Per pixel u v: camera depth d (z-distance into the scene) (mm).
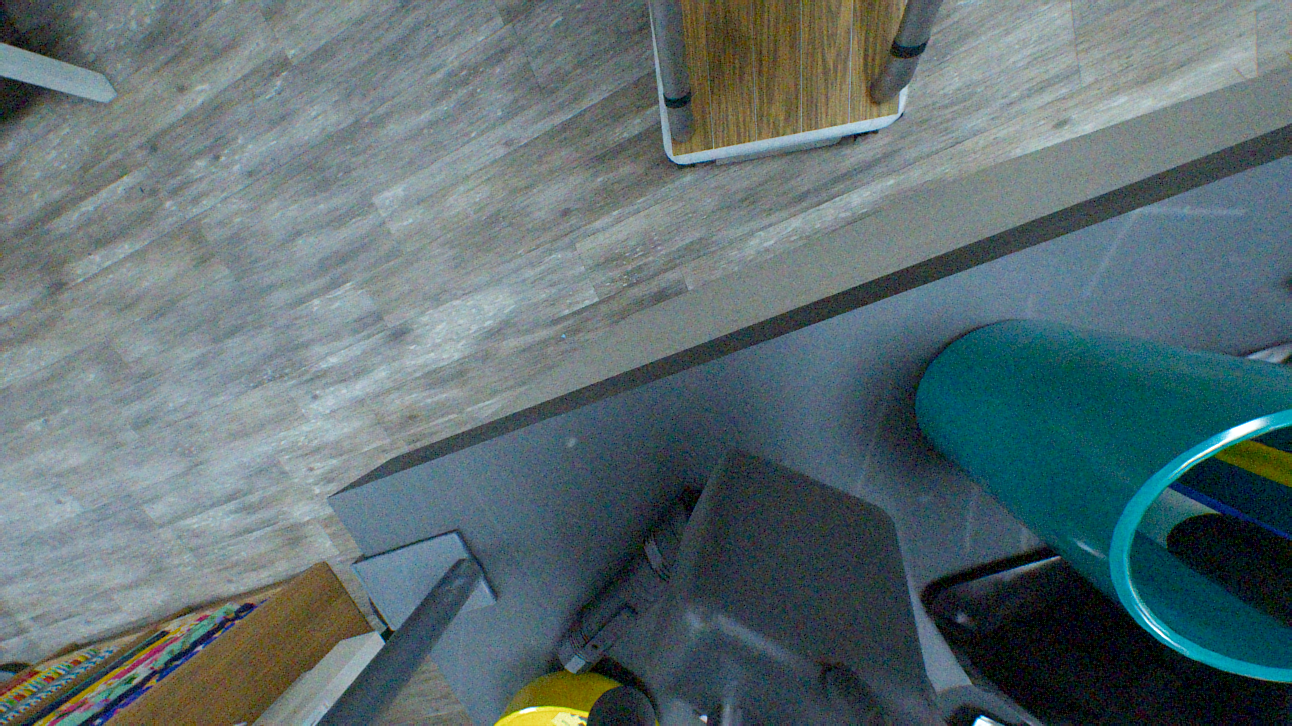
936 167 937
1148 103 860
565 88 1004
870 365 187
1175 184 168
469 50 1014
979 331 171
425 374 1300
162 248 1304
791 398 197
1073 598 183
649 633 254
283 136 1146
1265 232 154
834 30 780
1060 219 186
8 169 1300
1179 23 823
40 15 1152
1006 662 185
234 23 1082
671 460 217
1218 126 297
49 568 1827
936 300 175
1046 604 187
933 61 886
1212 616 113
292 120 1130
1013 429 129
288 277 1271
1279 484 123
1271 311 161
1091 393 114
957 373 162
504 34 992
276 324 1326
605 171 1044
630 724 126
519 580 257
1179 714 146
